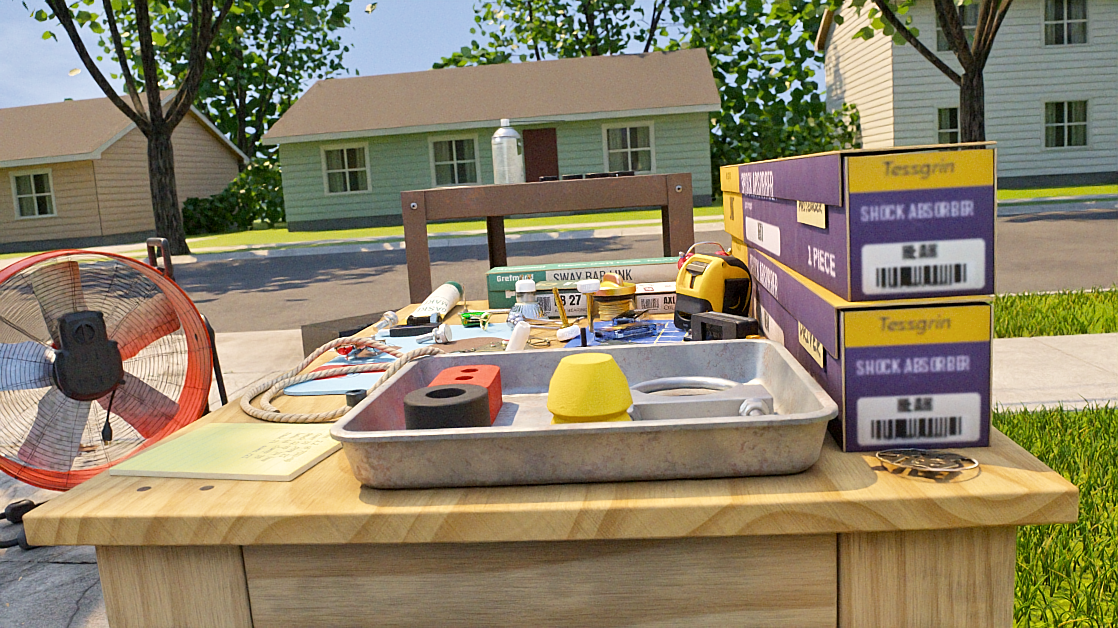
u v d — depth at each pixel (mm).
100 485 486
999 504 392
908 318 447
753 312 885
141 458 522
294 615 458
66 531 441
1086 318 4099
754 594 431
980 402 450
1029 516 391
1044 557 1613
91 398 2261
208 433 572
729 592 432
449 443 435
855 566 423
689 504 406
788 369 531
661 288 999
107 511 442
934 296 454
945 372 449
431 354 635
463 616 448
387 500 436
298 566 453
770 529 404
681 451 429
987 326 443
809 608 429
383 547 446
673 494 419
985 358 446
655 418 511
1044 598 1561
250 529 430
